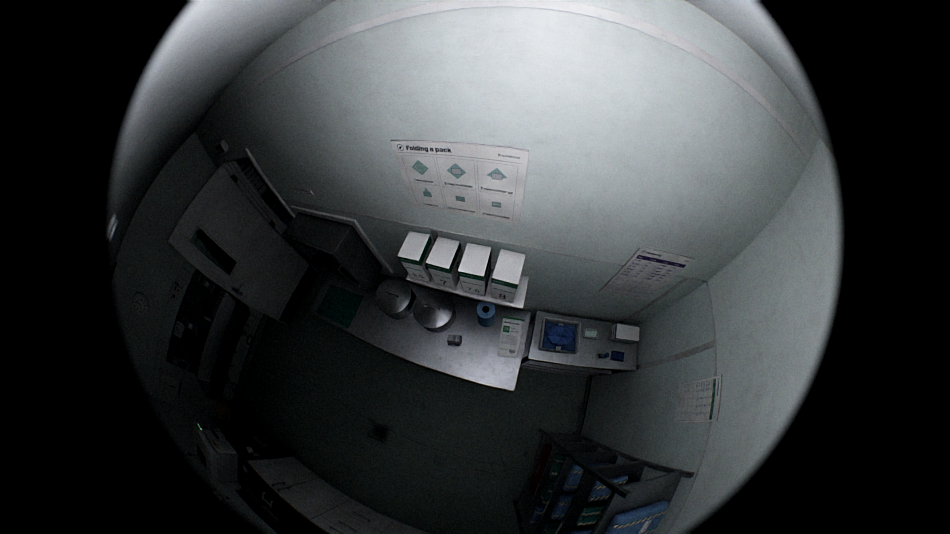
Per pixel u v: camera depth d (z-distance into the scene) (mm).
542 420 1574
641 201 540
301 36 342
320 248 1079
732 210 394
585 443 1029
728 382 326
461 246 1018
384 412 1663
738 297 444
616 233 674
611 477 490
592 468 551
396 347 1335
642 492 249
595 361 1137
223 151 861
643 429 690
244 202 1441
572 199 627
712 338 532
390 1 284
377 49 392
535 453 1362
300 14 239
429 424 1607
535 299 1281
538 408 1655
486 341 1346
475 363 1261
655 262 704
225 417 819
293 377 1777
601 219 650
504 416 1638
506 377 1194
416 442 1481
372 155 702
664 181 459
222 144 817
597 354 1162
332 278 1675
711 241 521
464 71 416
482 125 522
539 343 1250
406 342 1357
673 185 454
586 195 598
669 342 847
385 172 756
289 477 669
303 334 2140
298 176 936
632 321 1224
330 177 869
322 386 1768
